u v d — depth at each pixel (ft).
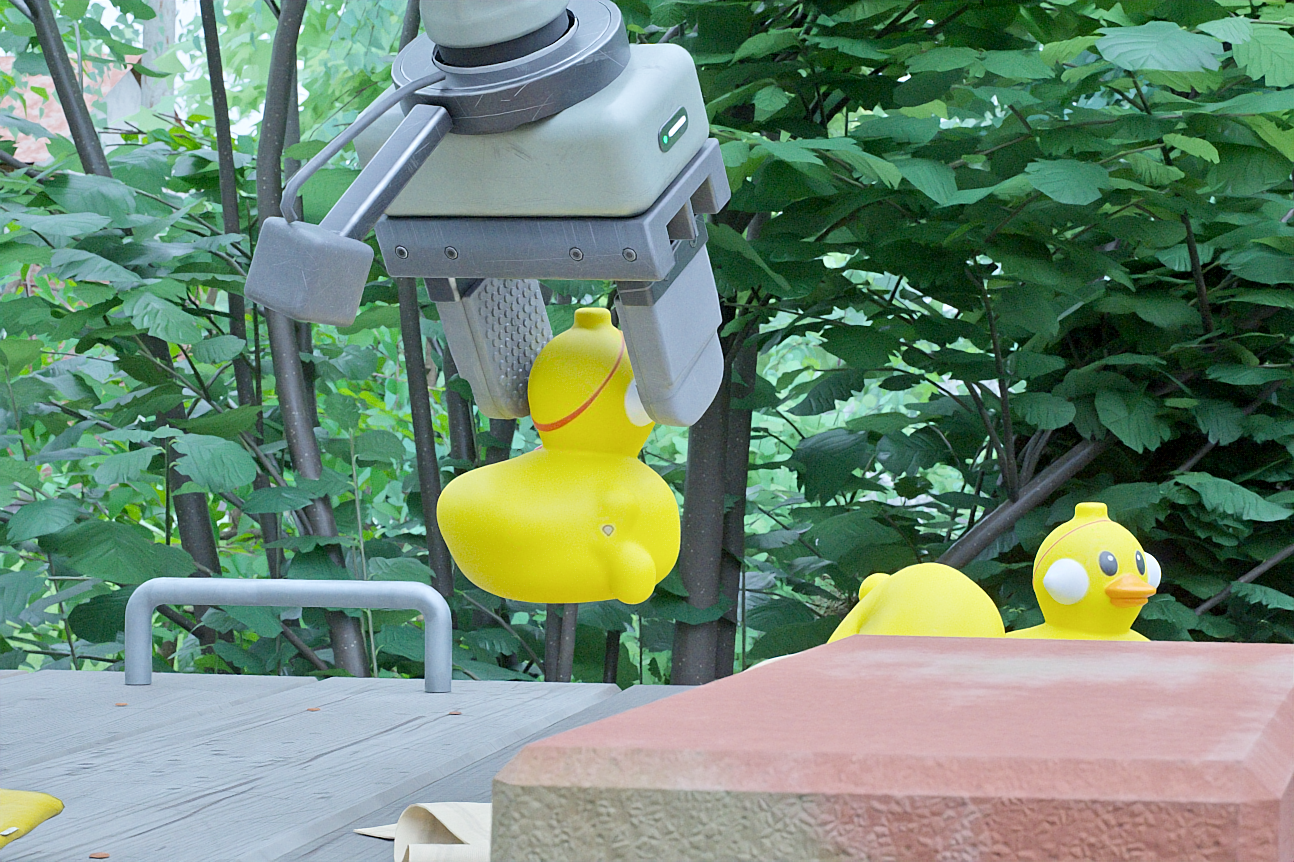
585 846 1.245
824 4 9.347
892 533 10.303
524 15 2.513
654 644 11.981
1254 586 9.798
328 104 35.160
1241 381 9.763
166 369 9.961
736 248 8.967
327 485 10.033
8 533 8.835
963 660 1.739
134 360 10.104
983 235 8.972
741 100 8.987
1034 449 10.251
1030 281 9.003
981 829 1.194
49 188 9.906
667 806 1.234
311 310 2.389
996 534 10.183
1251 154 8.800
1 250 9.441
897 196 8.713
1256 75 8.214
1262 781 1.175
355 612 9.922
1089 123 8.937
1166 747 1.230
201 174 13.268
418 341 11.339
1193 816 1.167
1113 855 1.177
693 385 2.712
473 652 10.923
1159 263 10.869
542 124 2.525
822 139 8.523
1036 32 9.471
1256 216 10.734
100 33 11.868
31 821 2.223
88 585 9.468
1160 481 10.677
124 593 9.672
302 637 10.232
